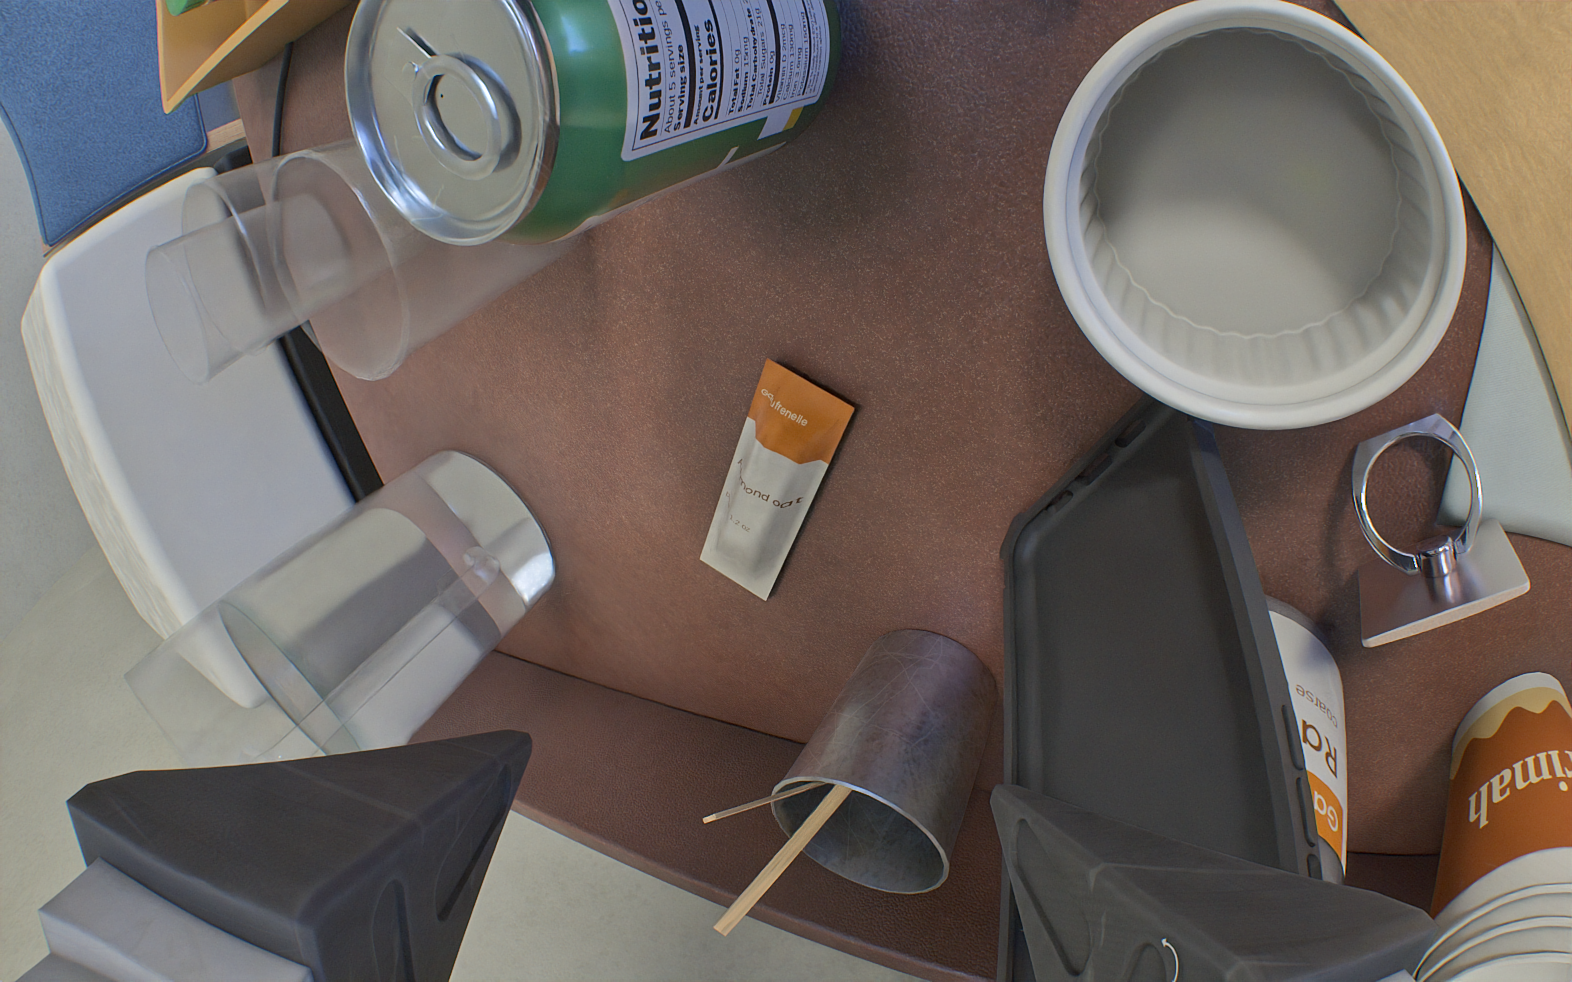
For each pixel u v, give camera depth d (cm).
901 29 17.9
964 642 28.7
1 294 66.7
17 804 40.9
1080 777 17.1
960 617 28.1
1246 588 13.7
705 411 28.3
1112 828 8.3
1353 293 15.4
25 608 76.5
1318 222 15.0
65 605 75.1
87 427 32.9
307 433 47.1
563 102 10.9
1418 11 10.7
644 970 30.0
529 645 46.1
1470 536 14.9
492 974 30.4
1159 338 16.5
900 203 20.6
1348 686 21.7
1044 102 17.4
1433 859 22.6
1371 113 12.9
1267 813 11.7
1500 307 13.6
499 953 31.4
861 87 19.2
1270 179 15.1
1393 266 14.0
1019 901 8.6
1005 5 16.4
